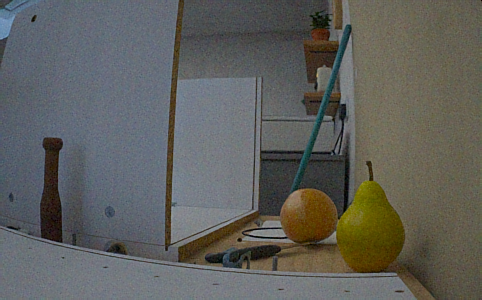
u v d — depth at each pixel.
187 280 0.273
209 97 1.028
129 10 0.447
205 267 0.320
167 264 0.323
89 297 0.205
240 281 0.278
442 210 0.305
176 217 0.721
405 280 0.319
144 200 0.421
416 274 0.368
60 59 0.466
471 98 0.233
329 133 1.371
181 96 1.046
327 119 1.376
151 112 0.427
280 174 1.393
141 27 0.440
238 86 1.013
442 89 0.309
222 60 4.253
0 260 0.232
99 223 0.432
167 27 0.432
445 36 0.280
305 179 1.372
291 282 0.277
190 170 1.023
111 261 0.312
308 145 1.181
